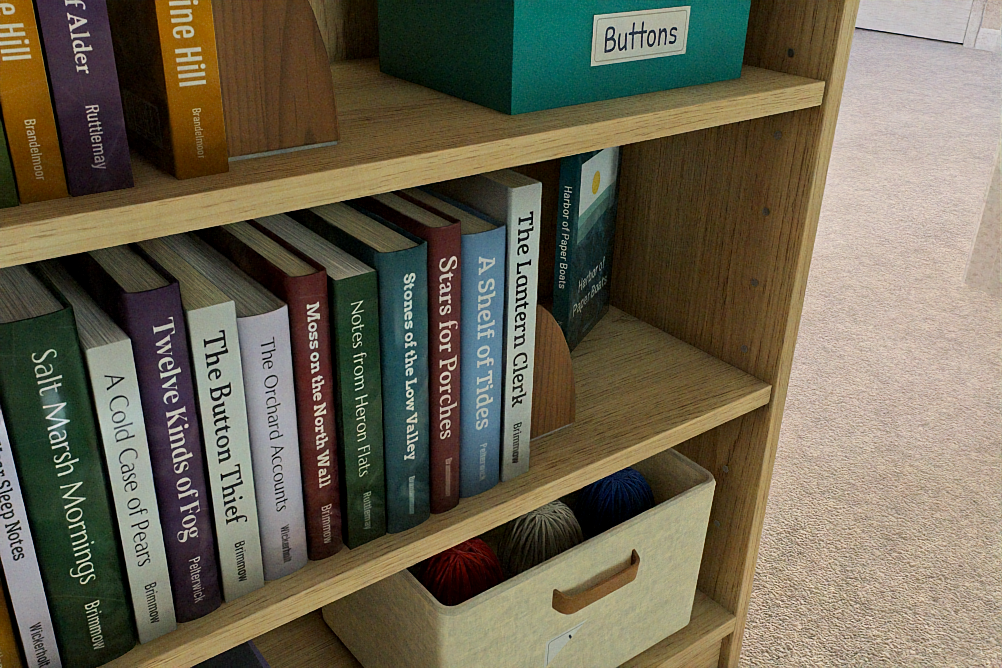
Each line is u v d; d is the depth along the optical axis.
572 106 0.629
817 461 1.338
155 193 0.450
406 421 0.607
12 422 0.454
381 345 0.577
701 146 0.831
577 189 0.801
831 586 1.107
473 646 0.735
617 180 0.896
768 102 0.686
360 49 0.759
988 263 1.871
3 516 0.468
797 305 0.803
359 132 0.558
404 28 0.674
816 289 1.881
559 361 0.728
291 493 0.579
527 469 0.707
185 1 0.440
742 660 1.001
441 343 0.603
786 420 1.434
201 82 0.458
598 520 0.875
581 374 0.844
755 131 0.782
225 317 0.506
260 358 0.530
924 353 1.643
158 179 0.470
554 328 0.711
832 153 2.771
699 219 0.854
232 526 0.559
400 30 0.679
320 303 0.541
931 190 2.472
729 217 0.826
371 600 0.811
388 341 0.576
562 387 0.741
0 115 0.419
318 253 0.576
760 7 0.749
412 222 0.581
